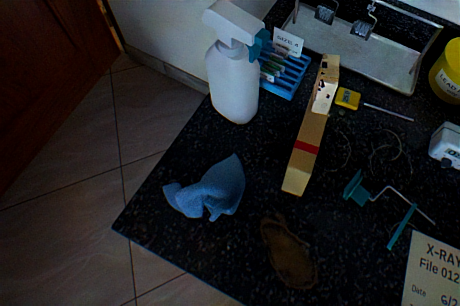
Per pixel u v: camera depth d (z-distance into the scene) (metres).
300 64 0.701
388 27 0.809
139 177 1.280
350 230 0.543
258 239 0.516
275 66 0.649
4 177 1.154
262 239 0.517
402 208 0.576
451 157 0.609
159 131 1.394
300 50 0.684
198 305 1.084
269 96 0.664
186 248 0.496
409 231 0.556
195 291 1.104
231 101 0.558
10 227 1.130
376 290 0.501
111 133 1.360
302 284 0.491
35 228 1.138
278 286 0.485
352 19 0.823
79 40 1.291
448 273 0.527
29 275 1.065
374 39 0.791
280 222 0.535
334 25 0.799
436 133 0.634
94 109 1.407
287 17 0.795
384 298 0.496
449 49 0.686
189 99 1.498
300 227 0.535
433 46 0.794
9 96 1.081
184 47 1.324
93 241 1.141
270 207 0.545
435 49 0.798
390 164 0.619
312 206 0.556
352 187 0.581
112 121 1.389
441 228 0.566
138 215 0.511
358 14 0.818
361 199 0.567
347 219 0.552
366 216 0.560
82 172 1.260
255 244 0.512
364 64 0.743
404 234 0.552
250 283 0.482
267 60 0.686
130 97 1.462
